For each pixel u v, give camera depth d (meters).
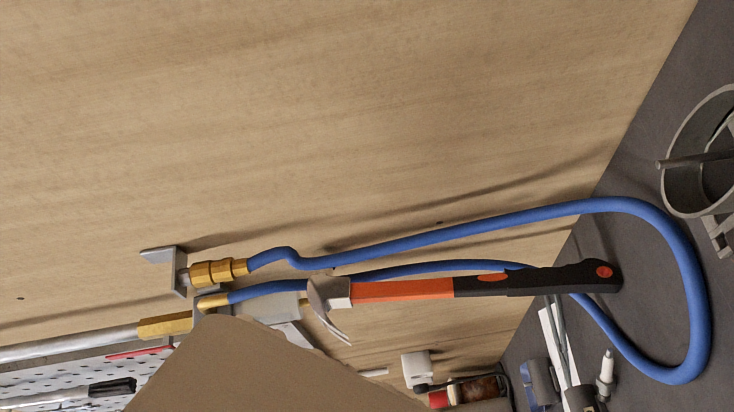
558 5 0.334
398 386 1.539
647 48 0.383
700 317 0.387
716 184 0.347
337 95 0.380
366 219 0.560
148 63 0.329
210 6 0.298
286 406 0.058
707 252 0.381
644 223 0.467
